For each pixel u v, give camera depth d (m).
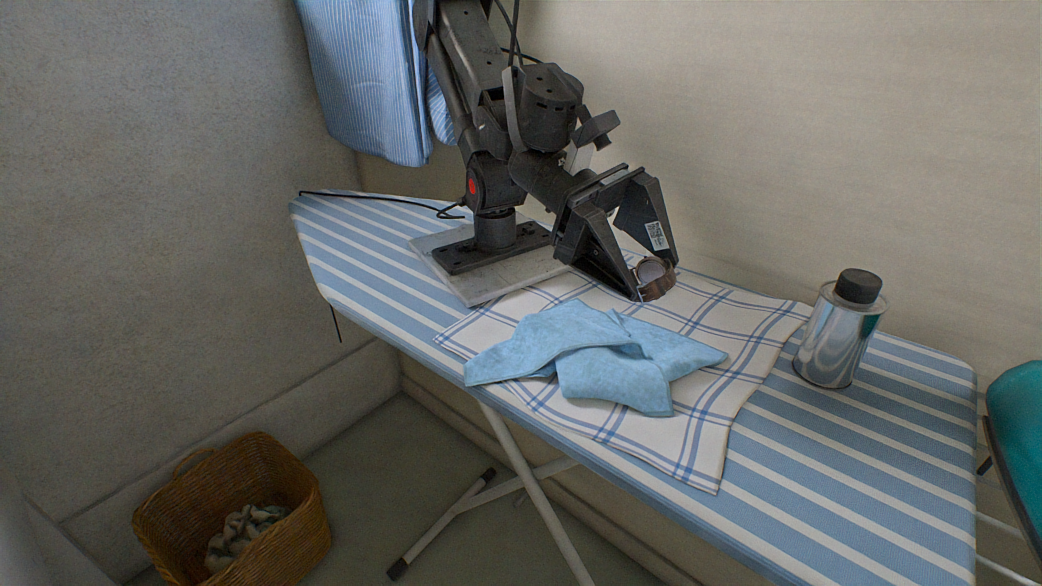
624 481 0.431
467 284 0.670
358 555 1.239
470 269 0.700
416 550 1.224
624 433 0.463
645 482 0.422
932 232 0.551
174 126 0.962
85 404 1.006
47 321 0.913
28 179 0.829
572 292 0.671
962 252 0.541
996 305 0.542
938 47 0.485
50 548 0.907
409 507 1.349
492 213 0.708
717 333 0.591
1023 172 0.483
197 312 1.116
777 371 0.534
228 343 1.197
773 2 0.557
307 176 1.208
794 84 0.577
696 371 0.535
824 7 0.529
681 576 1.118
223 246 1.111
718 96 0.638
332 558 1.233
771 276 0.694
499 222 0.699
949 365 0.539
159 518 1.147
